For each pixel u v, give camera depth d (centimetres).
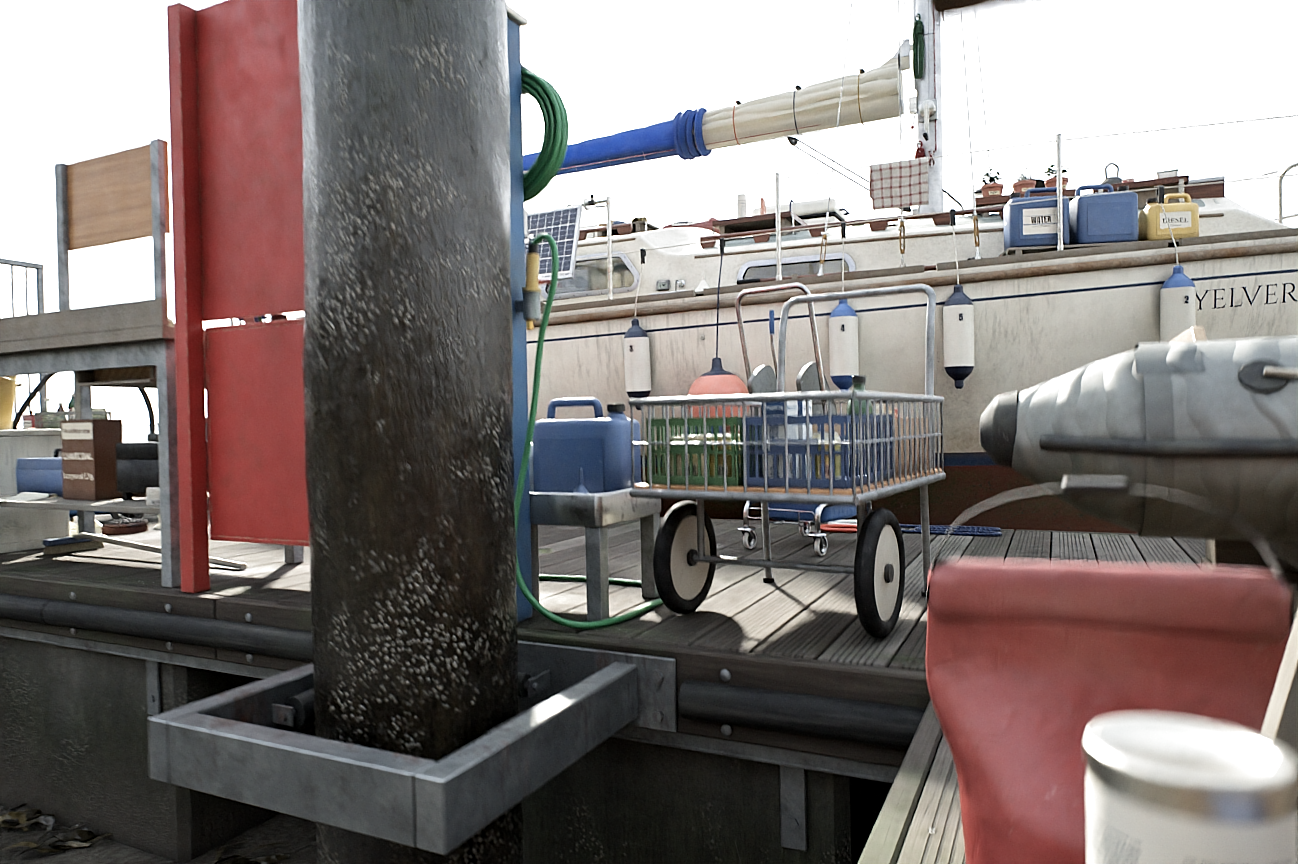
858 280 440.6
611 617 223.4
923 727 139.3
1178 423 140.9
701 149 612.6
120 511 286.7
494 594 169.0
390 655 158.3
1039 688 64.8
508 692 173.7
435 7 159.3
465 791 136.1
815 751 176.1
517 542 217.7
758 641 195.0
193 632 254.4
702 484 198.4
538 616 224.9
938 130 545.5
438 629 160.2
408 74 158.2
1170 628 61.7
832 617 217.3
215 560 315.0
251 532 261.7
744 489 189.6
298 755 145.0
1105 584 63.3
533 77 221.3
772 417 188.6
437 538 160.3
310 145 163.7
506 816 171.5
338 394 159.9
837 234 502.1
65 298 293.5
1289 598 59.4
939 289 430.5
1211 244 411.4
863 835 201.3
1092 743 38.8
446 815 131.8
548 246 508.5
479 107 166.0
